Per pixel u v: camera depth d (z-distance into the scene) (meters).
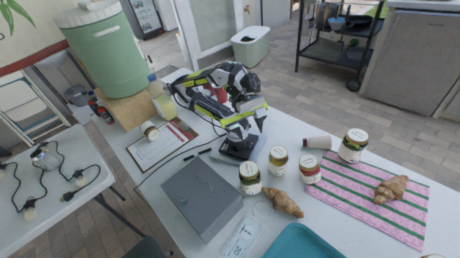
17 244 0.772
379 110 1.978
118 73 1.003
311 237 0.618
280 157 0.717
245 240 0.645
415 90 1.743
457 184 1.377
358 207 0.667
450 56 1.474
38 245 1.510
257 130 0.997
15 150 2.391
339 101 2.158
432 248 0.564
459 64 1.464
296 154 0.860
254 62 2.873
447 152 1.555
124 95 1.082
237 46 2.780
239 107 0.614
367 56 2.273
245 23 3.383
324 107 2.126
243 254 0.618
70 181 0.940
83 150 1.084
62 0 1.021
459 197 0.647
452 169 1.455
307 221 0.663
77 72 2.595
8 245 0.759
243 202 0.742
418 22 1.497
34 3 0.980
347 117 1.974
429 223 0.608
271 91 2.474
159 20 4.561
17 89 2.170
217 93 1.145
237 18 2.967
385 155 1.616
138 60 1.056
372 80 1.949
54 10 1.026
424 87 1.686
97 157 1.029
